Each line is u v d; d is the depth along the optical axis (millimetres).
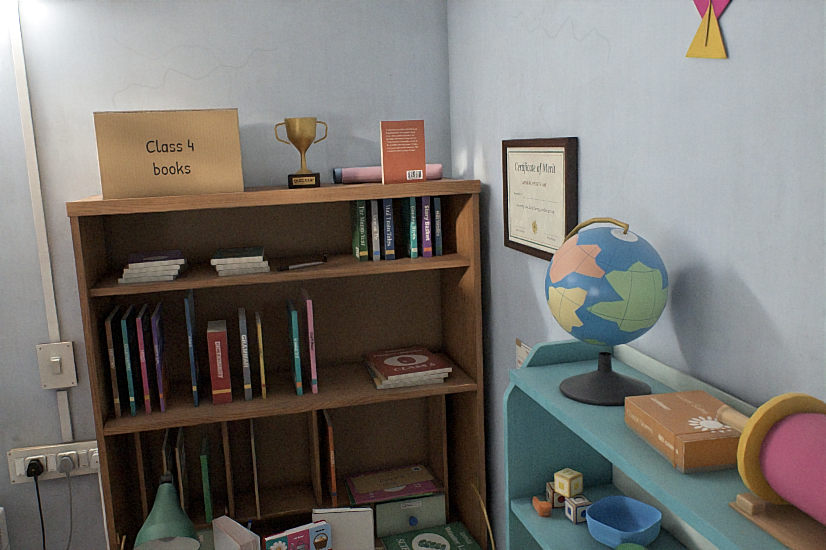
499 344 1879
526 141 1548
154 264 1751
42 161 1895
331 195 1748
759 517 715
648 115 1136
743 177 938
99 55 1887
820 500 636
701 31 989
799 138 841
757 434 714
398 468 2229
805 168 836
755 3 892
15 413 1978
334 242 2090
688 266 1067
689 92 1032
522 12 1571
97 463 1988
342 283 2115
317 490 2029
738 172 946
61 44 1862
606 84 1253
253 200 1707
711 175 1000
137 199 1646
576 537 1134
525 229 1610
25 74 1844
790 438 683
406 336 2187
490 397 1983
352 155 2082
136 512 2079
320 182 1916
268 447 2141
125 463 1976
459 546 2005
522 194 1610
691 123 1033
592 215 1339
